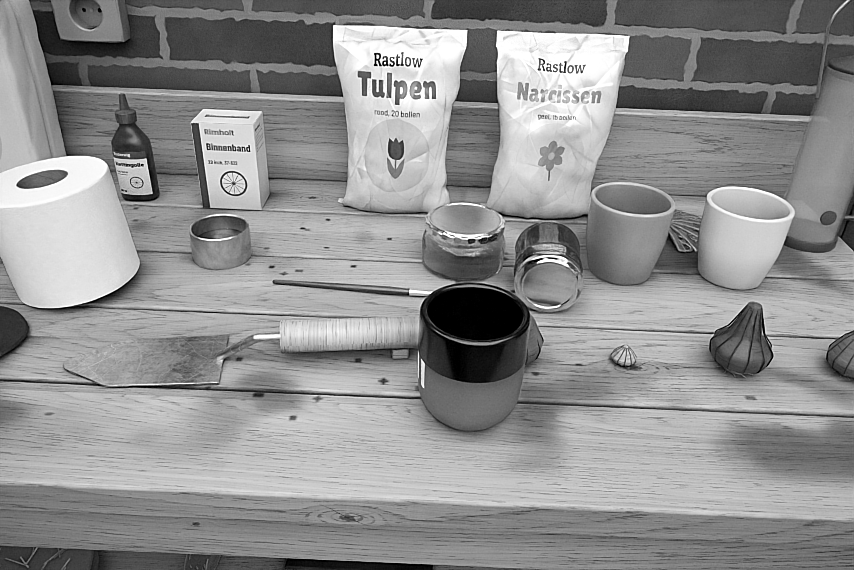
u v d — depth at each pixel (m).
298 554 0.562
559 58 0.792
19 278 0.655
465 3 0.860
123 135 0.839
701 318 0.700
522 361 0.525
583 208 0.877
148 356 0.614
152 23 0.882
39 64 0.826
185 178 0.946
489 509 0.496
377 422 0.558
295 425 0.552
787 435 0.562
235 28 0.882
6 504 0.506
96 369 0.596
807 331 0.687
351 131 0.833
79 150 0.940
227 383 0.592
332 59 0.899
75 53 0.903
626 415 0.575
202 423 0.551
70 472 0.504
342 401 0.578
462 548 0.553
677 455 0.539
